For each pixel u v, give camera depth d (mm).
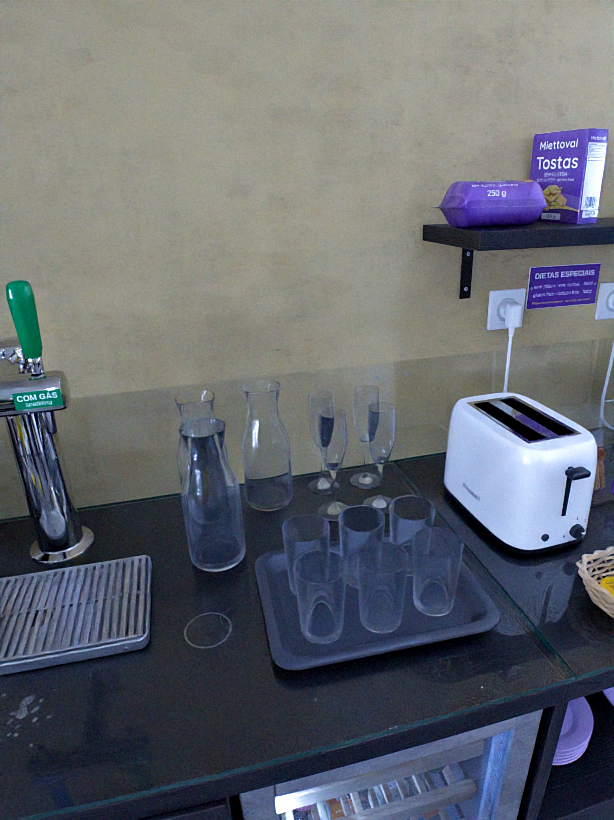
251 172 907
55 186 843
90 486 1045
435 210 1010
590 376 1249
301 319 1026
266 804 617
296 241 969
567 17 935
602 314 1181
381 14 863
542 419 928
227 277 963
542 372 1210
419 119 941
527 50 940
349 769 629
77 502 1051
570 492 831
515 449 824
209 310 977
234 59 838
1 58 762
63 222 865
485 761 794
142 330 960
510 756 706
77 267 895
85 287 910
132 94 822
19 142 808
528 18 920
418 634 694
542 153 976
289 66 861
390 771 748
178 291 951
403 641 684
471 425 928
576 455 814
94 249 892
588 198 928
